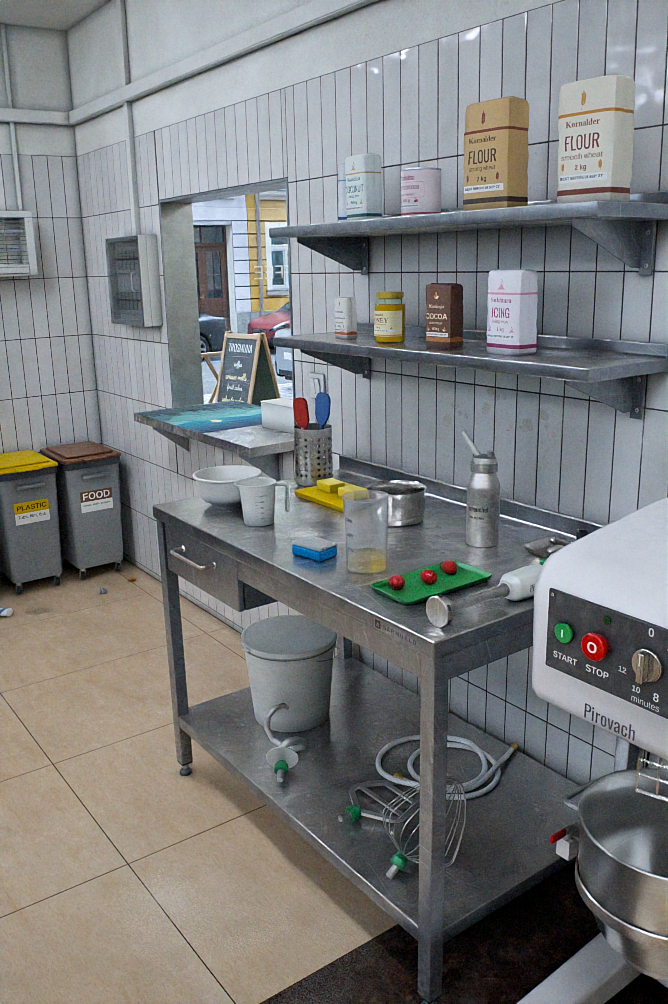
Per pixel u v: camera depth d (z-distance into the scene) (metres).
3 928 2.101
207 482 2.405
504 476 2.337
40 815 2.550
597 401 2.046
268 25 2.775
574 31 1.906
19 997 1.893
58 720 3.096
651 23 1.754
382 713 2.664
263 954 2.010
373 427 2.768
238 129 3.099
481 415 2.366
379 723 2.606
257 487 2.247
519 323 1.927
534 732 2.416
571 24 1.909
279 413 3.311
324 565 1.980
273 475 3.280
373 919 2.113
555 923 2.081
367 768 2.374
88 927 2.103
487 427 2.356
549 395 2.161
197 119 3.323
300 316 2.993
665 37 1.735
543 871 1.963
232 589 2.207
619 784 1.615
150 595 4.271
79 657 3.601
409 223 2.042
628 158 1.692
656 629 1.163
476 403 2.374
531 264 2.131
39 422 4.556
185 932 2.083
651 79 1.779
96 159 4.176
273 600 2.256
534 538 2.134
